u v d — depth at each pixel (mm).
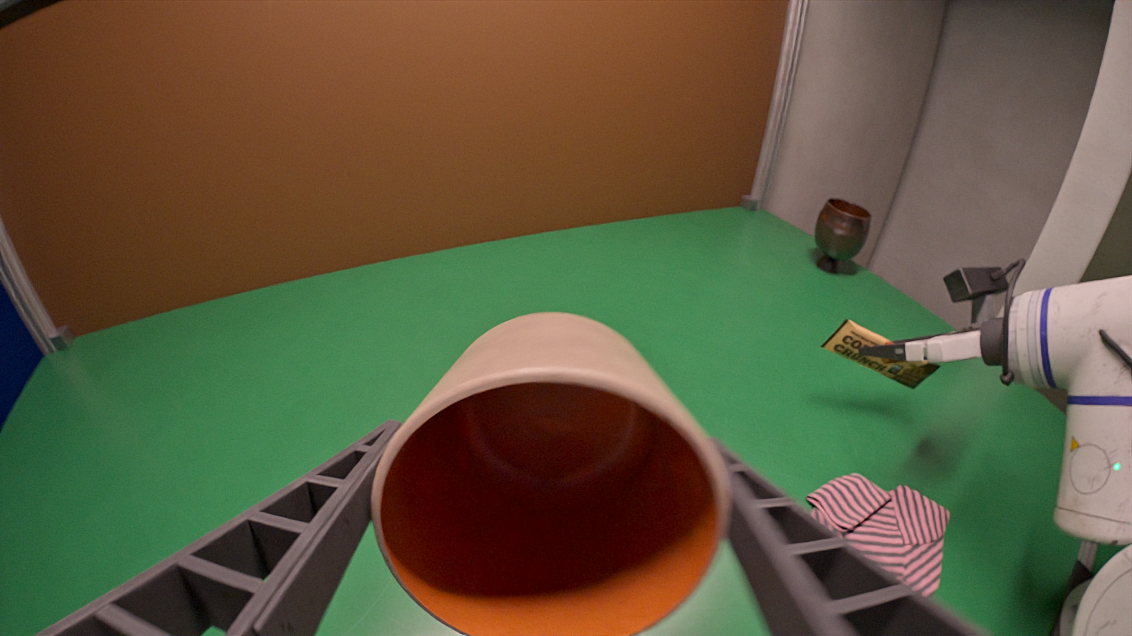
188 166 535
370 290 732
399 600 321
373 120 664
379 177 726
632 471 157
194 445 413
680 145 994
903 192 1709
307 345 597
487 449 162
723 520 84
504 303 723
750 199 1168
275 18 489
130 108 429
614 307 733
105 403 427
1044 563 301
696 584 87
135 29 370
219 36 457
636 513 134
